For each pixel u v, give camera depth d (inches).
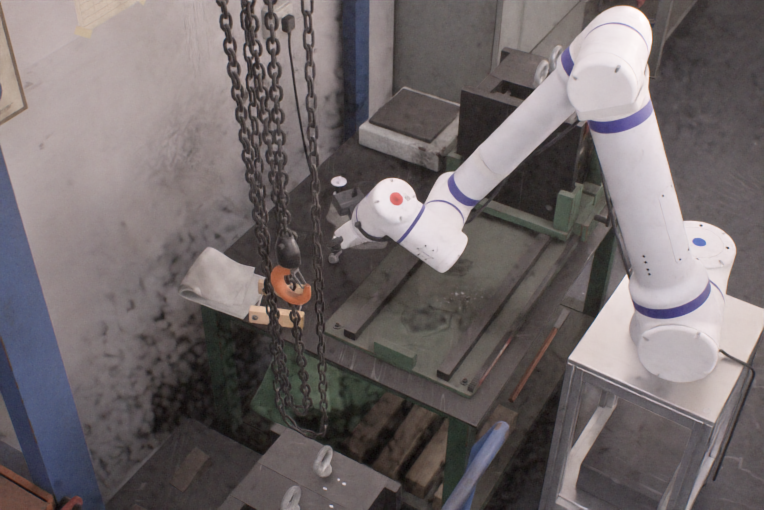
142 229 98.45
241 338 124.07
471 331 89.40
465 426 85.70
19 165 81.02
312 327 91.58
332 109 123.95
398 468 102.43
